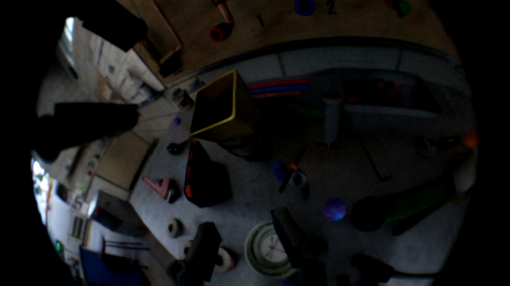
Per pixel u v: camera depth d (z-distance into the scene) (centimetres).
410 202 11.6
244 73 49.2
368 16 12.9
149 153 160.5
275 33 22.8
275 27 21.6
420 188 11.6
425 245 7.4
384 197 14.8
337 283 11.9
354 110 26.3
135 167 212.5
